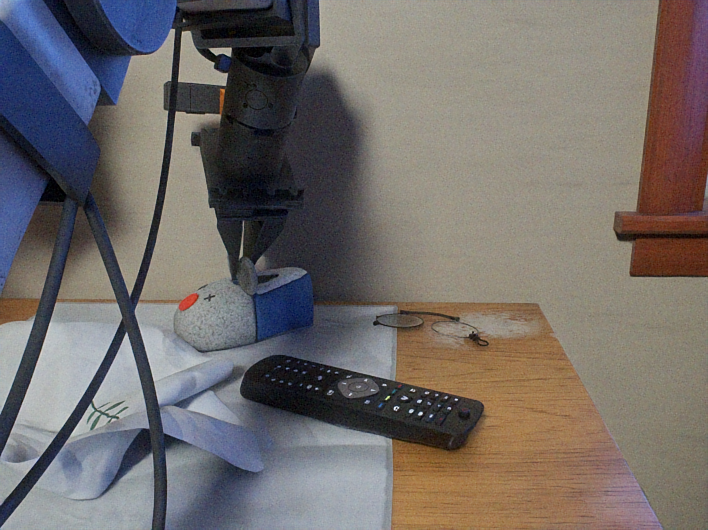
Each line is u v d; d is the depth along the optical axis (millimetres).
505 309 665
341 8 618
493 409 469
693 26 587
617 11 598
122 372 483
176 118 665
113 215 705
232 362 507
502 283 690
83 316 670
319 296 713
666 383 709
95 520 359
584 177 648
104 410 440
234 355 569
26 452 384
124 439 382
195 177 683
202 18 409
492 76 626
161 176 361
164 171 363
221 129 498
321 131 657
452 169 657
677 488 749
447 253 685
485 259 683
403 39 622
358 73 636
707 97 610
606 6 597
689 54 594
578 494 373
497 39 615
